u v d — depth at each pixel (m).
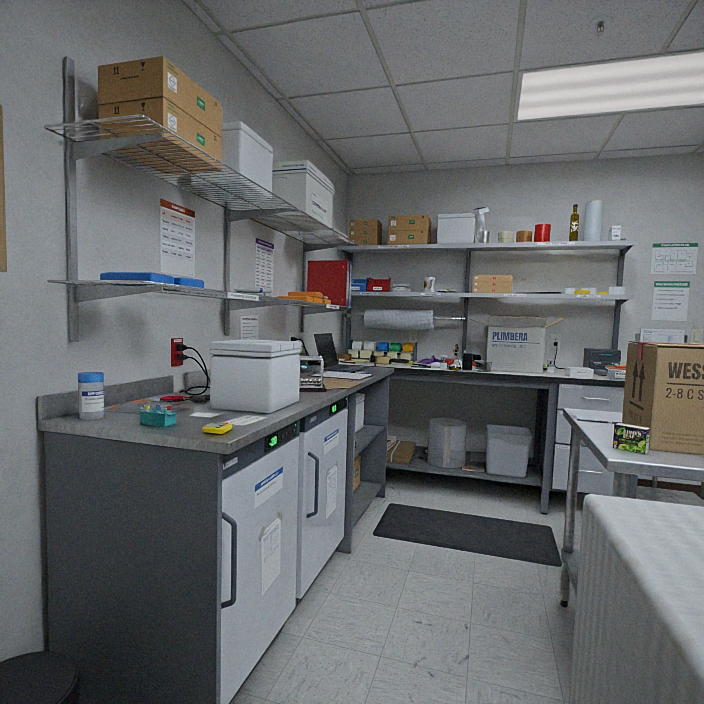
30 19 1.245
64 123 1.242
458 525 2.752
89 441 1.270
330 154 3.436
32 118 1.265
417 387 3.877
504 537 2.615
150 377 1.761
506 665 1.645
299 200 2.249
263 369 1.489
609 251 3.395
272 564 1.562
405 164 3.625
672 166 3.245
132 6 1.581
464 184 3.657
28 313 1.283
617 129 2.852
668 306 3.308
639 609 0.114
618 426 1.345
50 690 1.051
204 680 1.212
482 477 3.137
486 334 3.687
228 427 1.249
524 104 2.573
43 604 1.375
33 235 1.285
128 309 1.636
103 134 1.311
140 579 1.251
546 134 2.958
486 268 3.652
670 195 3.261
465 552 2.449
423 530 2.672
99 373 1.349
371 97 2.539
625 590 0.124
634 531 0.141
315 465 1.823
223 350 1.524
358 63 2.209
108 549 1.276
